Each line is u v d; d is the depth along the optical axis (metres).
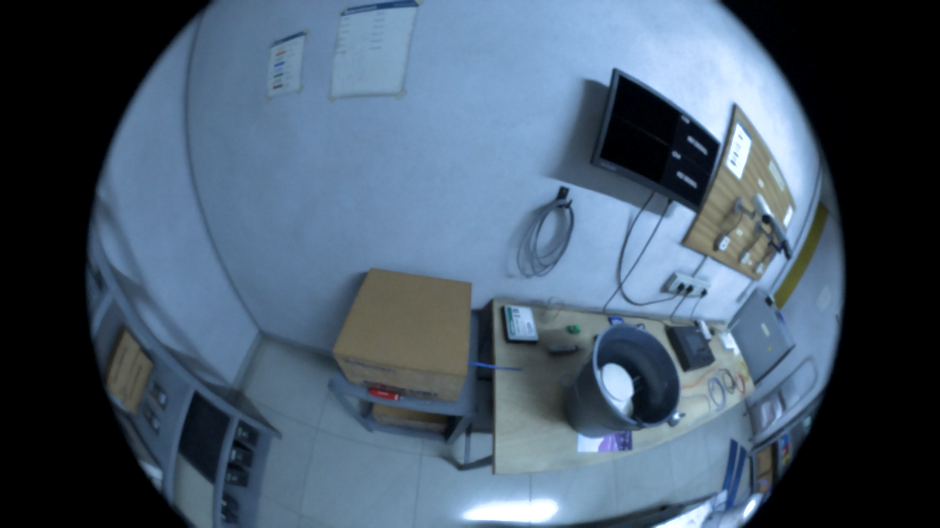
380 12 0.294
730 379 0.648
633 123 0.398
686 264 0.742
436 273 0.847
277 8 0.179
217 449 0.394
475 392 0.715
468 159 0.585
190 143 0.418
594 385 0.469
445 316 0.671
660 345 0.530
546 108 0.476
